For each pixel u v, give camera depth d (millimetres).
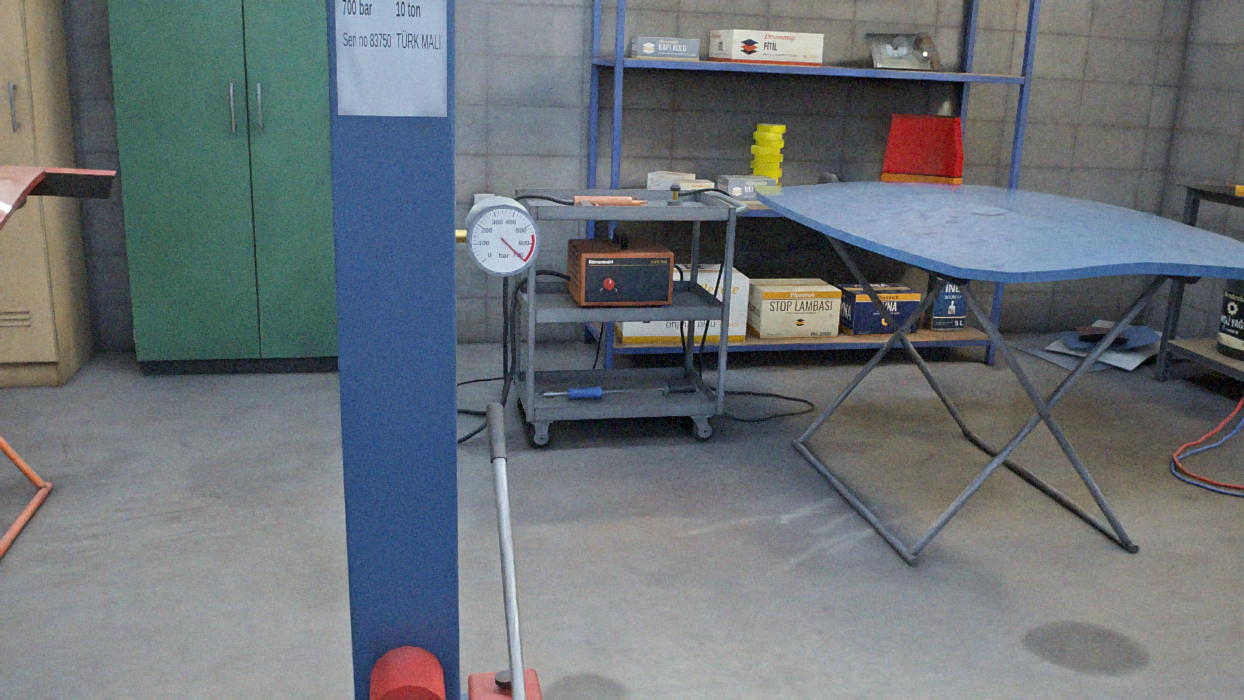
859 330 4358
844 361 4423
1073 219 2575
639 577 2536
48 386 3713
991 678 2160
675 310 3268
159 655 2120
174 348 3824
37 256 3558
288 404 3635
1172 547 2787
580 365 4222
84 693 1979
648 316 3254
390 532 1305
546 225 4399
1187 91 4802
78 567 2455
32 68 3436
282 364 3977
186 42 3545
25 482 2907
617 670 2147
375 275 1212
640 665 2168
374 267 1209
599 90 4288
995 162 4756
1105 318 5120
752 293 4328
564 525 2798
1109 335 2597
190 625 2236
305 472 3069
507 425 3521
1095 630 2358
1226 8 4540
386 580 1322
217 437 3307
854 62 4483
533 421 3267
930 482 3177
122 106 3557
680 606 2409
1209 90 4665
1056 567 2657
